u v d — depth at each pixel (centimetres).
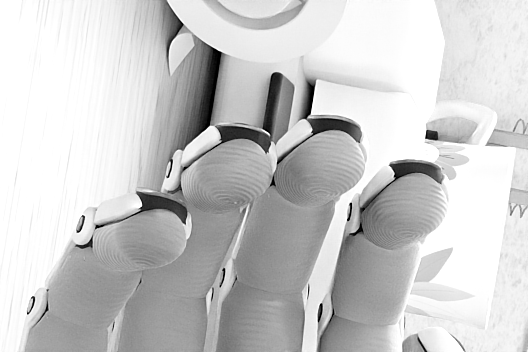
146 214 15.5
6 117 21.6
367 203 18.5
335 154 16.8
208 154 16.2
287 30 28.4
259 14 28.4
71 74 24.2
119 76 27.0
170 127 31.3
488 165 45.7
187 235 16.1
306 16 27.9
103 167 26.9
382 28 33.0
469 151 46.8
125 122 27.9
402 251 19.0
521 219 74.0
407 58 33.4
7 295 22.9
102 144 26.6
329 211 19.0
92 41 25.0
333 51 33.0
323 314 20.6
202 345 19.4
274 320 19.8
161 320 18.8
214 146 16.3
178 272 18.7
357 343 19.9
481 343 74.4
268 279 19.8
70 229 25.5
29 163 22.9
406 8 33.2
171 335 18.8
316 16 27.8
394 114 34.1
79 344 17.6
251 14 28.5
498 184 44.8
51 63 23.2
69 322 17.7
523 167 74.1
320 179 16.9
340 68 33.1
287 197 18.5
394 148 34.3
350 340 19.9
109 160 27.2
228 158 16.0
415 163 17.4
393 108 34.1
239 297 20.0
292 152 17.1
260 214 19.1
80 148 25.4
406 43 33.3
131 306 19.1
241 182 16.1
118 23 26.4
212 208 17.4
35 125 22.9
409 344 22.5
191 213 17.9
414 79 34.1
